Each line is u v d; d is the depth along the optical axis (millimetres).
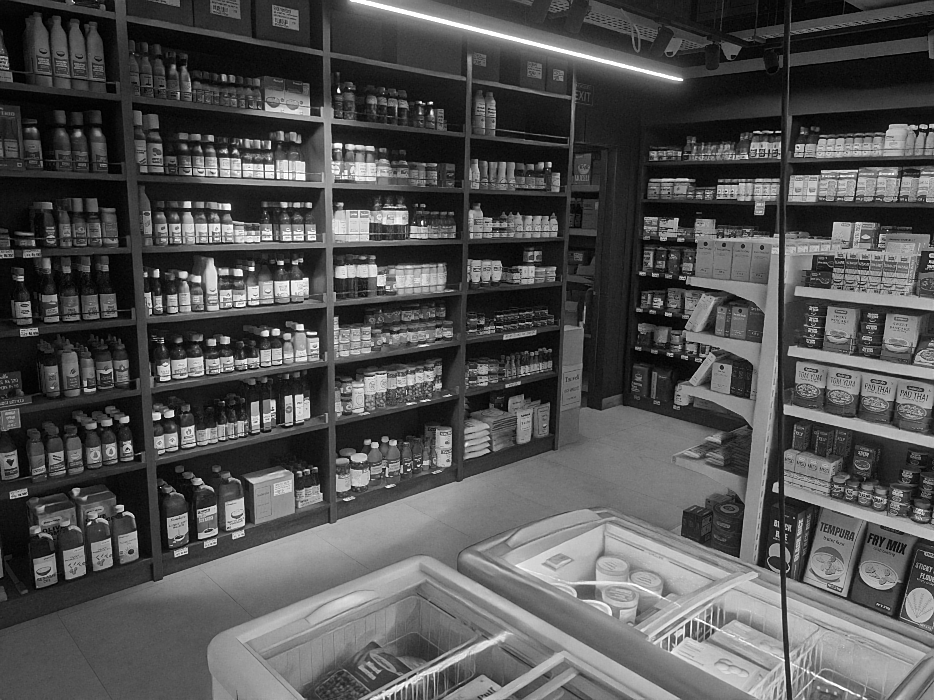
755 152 5290
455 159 4202
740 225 5789
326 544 3680
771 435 3202
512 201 5035
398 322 4163
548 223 4790
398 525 3915
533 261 4892
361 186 3700
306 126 3615
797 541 3057
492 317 5083
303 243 3526
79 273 3001
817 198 5038
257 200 3751
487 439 4686
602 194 5902
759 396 3050
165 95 3022
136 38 3148
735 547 3292
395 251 4412
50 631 2895
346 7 3924
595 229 6331
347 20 3596
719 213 5907
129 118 2900
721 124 5665
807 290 2904
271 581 3313
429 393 4261
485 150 4785
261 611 3071
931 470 2818
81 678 2620
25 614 2951
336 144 3659
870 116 4968
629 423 5851
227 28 3143
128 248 2978
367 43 3692
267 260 3844
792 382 3267
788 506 3092
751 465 3113
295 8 3339
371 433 4510
